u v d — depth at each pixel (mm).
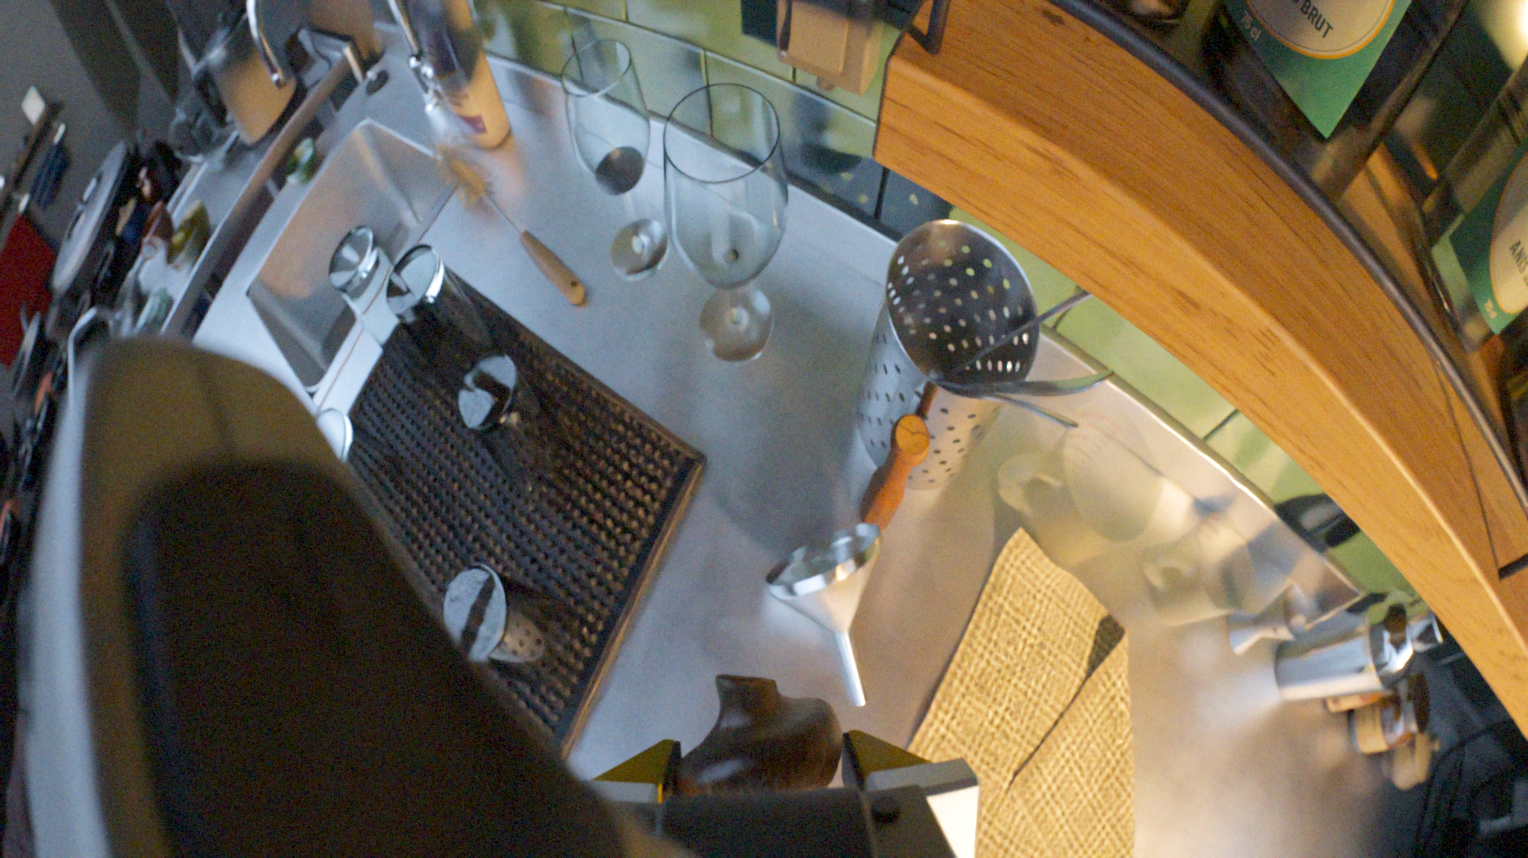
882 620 444
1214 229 122
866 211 510
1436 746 247
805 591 371
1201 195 126
